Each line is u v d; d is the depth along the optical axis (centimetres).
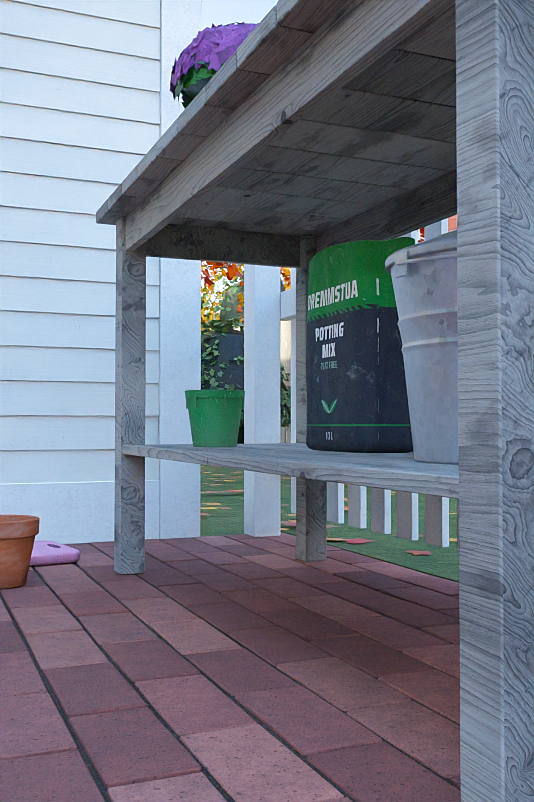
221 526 294.5
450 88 121.7
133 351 196.0
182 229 204.5
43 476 244.6
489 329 70.3
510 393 69.4
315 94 103.8
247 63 113.3
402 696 106.7
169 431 258.4
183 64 182.4
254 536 260.9
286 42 107.1
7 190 243.0
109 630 141.7
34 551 210.5
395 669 118.8
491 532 69.8
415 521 203.2
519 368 69.8
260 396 262.6
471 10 73.1
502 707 68.4
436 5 81.5
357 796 78.2
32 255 245.3
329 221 201.1
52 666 120.5
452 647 130.6
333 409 146.5
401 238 140.7
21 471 242.4
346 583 183.5
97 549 236.4
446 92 123.2
